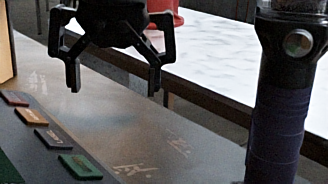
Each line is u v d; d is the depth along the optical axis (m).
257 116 0.244
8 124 0.350
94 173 0.300
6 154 0.291
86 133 0.448
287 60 0.218
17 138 0.326
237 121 0.637
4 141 0.312
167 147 0.427
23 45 0.753
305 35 0.200
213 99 0.668
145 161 0.400
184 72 0.734
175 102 2.737
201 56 0.831
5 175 0.260
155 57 0.458
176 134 0.455
